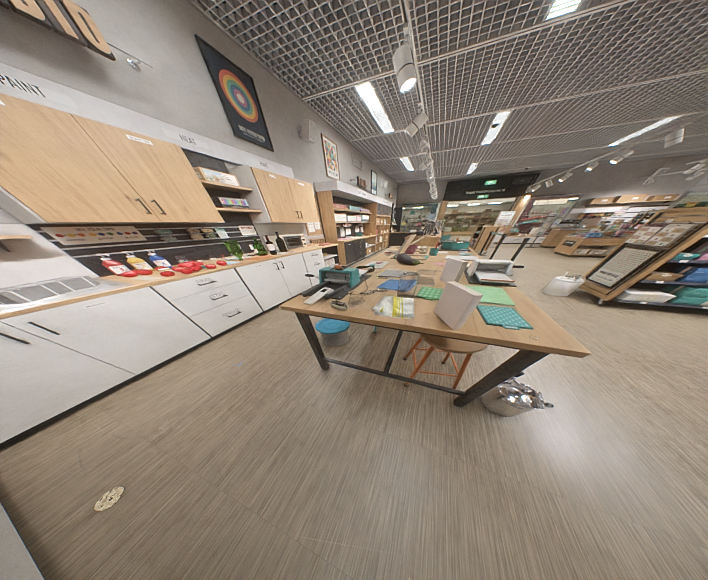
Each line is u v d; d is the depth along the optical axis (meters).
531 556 0.533
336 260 3.379
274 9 1.395
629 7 1.439
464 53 1.813
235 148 1.787
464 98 2.442
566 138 3.755
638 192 5.790
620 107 2.764
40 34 0.915
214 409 0.996
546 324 0.542
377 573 0.514
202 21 1.398
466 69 1.995
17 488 0.709
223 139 1.725
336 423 0.907
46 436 0.888
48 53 0.944
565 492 0.656
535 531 0.576
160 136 1.329
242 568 0.528
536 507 0.623
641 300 1.830
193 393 1.098
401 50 1.074
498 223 6.122
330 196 3.065
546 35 1.656
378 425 0.892
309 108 2.520
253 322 1.902
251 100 1.838
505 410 0.859
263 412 0.972
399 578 0.506
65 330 0.877
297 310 0.709
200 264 1.520
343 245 3.702
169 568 0.531
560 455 0.759
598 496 0.644
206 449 0.816
